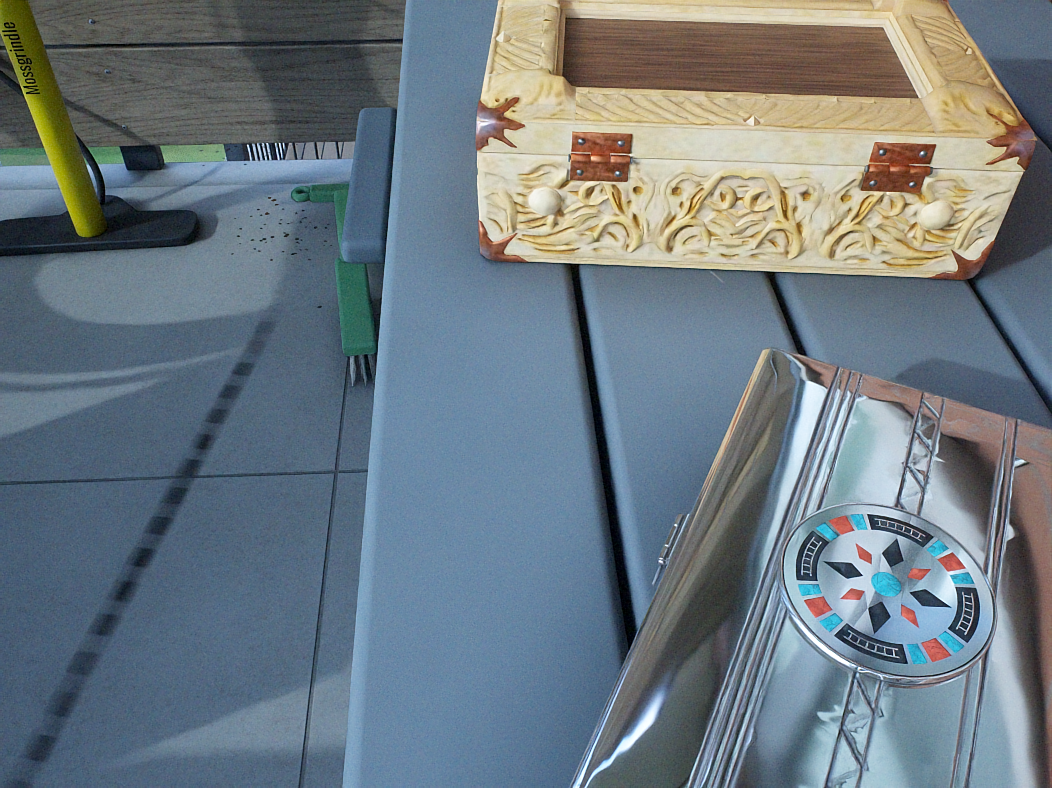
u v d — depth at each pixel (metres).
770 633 0.231
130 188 1.315
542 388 0.371
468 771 0.262
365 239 0.462
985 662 0.226
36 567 0.864
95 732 0.752
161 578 0.856
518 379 0.374
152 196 1.301
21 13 1.014
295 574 0.860
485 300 0.410
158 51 1.207
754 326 0.398
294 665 0.795
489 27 0.608
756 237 0.411
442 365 0.380
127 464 0.953
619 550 0.330
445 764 0.263
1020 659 0.226
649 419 0.359
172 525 0.899
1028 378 0.378
